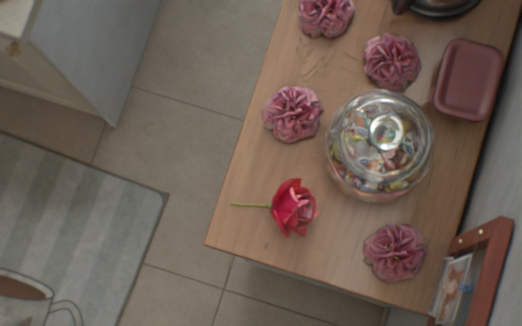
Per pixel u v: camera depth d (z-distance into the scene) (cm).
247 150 153.9
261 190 152.6
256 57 245.5
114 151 242.2
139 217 238.7
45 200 240.0
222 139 242.0
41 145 243.0
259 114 154.8
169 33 247.2
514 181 122.4
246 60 245.5
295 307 234.2
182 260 236.9
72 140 243.0
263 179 152.9
